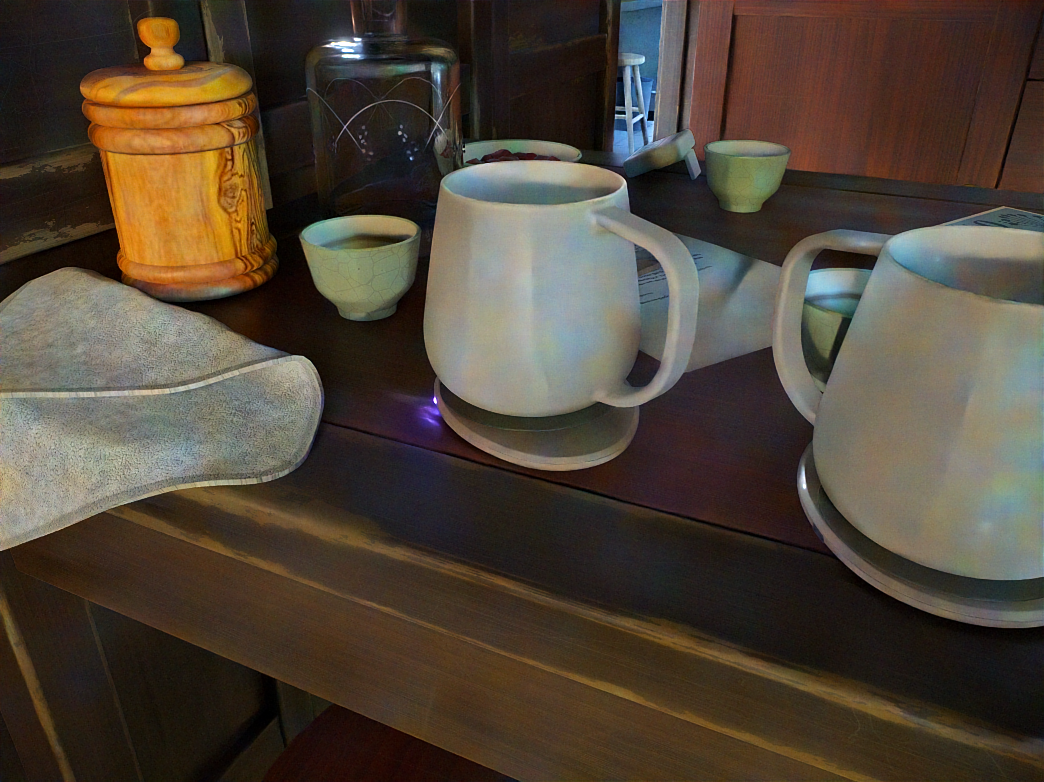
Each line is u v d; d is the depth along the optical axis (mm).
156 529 339
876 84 1646
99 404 361
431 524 290
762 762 274
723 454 332
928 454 230
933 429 228
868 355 245
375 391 380
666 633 245
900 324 233
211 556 363
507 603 267
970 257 275
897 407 235
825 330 350
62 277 480
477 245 305
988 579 246
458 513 296
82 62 600
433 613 285
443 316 324
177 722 833
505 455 321
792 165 1777
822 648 238
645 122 4337
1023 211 636
